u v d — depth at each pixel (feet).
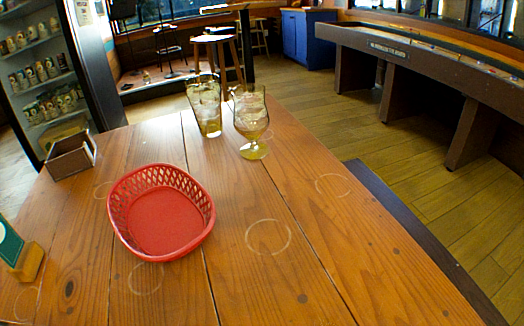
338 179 1.604
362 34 6.428
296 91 9.534
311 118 7.617
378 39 5.911
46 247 1.213
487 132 4.791
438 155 5.709
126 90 9.679
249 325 0.910
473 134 4.516
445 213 4.209
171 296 1.019
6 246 0.918
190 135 2.205
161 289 1.047
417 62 4.971
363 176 3.085
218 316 0.968
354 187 1.532
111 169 1.863
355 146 6.250
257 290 1.040
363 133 6.745
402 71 6.128
